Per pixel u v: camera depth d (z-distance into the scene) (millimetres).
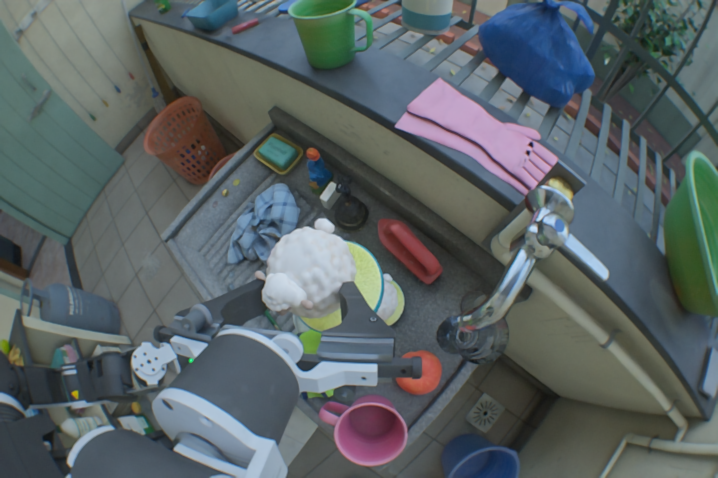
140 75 1542
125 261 1390
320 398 469
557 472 496
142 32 1135
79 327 885
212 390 82
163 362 304
